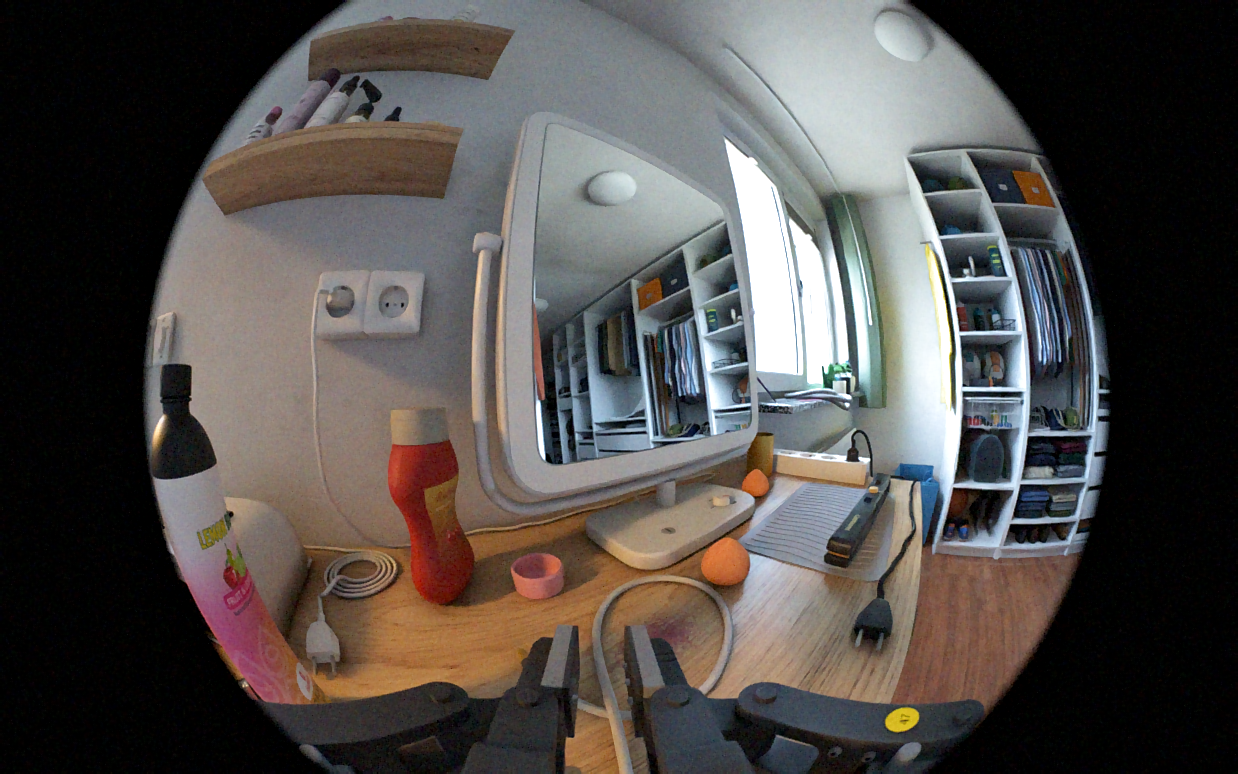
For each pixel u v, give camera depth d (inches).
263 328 6.52
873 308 58.51
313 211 7.42
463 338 13.93
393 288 10.58
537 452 10.79
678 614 8.24
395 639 5.14
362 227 9.72
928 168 30.67
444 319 13.24
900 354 59.38
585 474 11.97
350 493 9.97
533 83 14.34
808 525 13.24
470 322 14.12
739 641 6.52
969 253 30.82
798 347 50.70
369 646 4.31
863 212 61.02
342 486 9.71
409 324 10.87
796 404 28.55
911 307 54.95
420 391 12.60
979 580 18.41
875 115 26.69
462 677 4.66
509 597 8.87
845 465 18.73
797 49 19.17
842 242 63.29
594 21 16.68
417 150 7.97
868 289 58.75
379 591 7.07
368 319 9.60
